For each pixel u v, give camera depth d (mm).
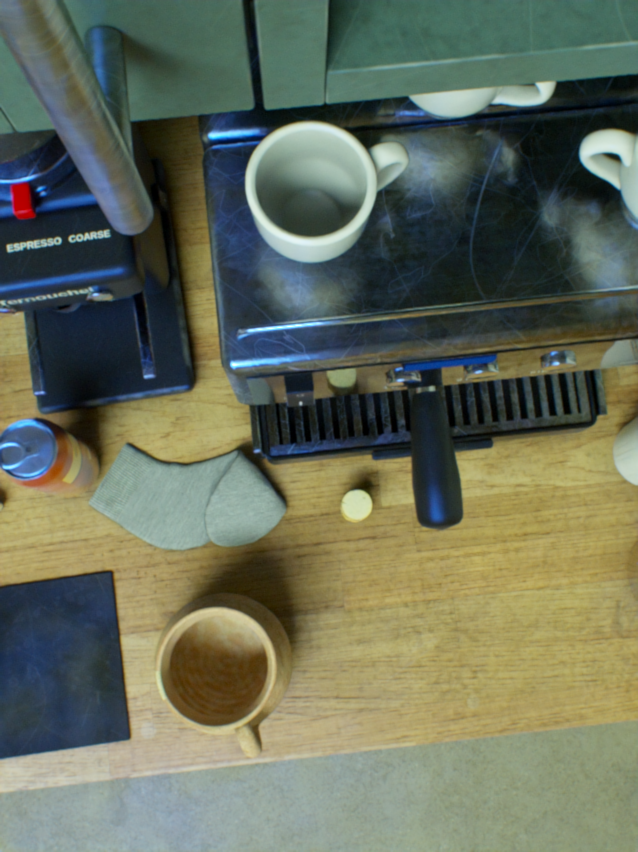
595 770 1650
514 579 799
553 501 809
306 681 785
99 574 793
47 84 166
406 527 805
